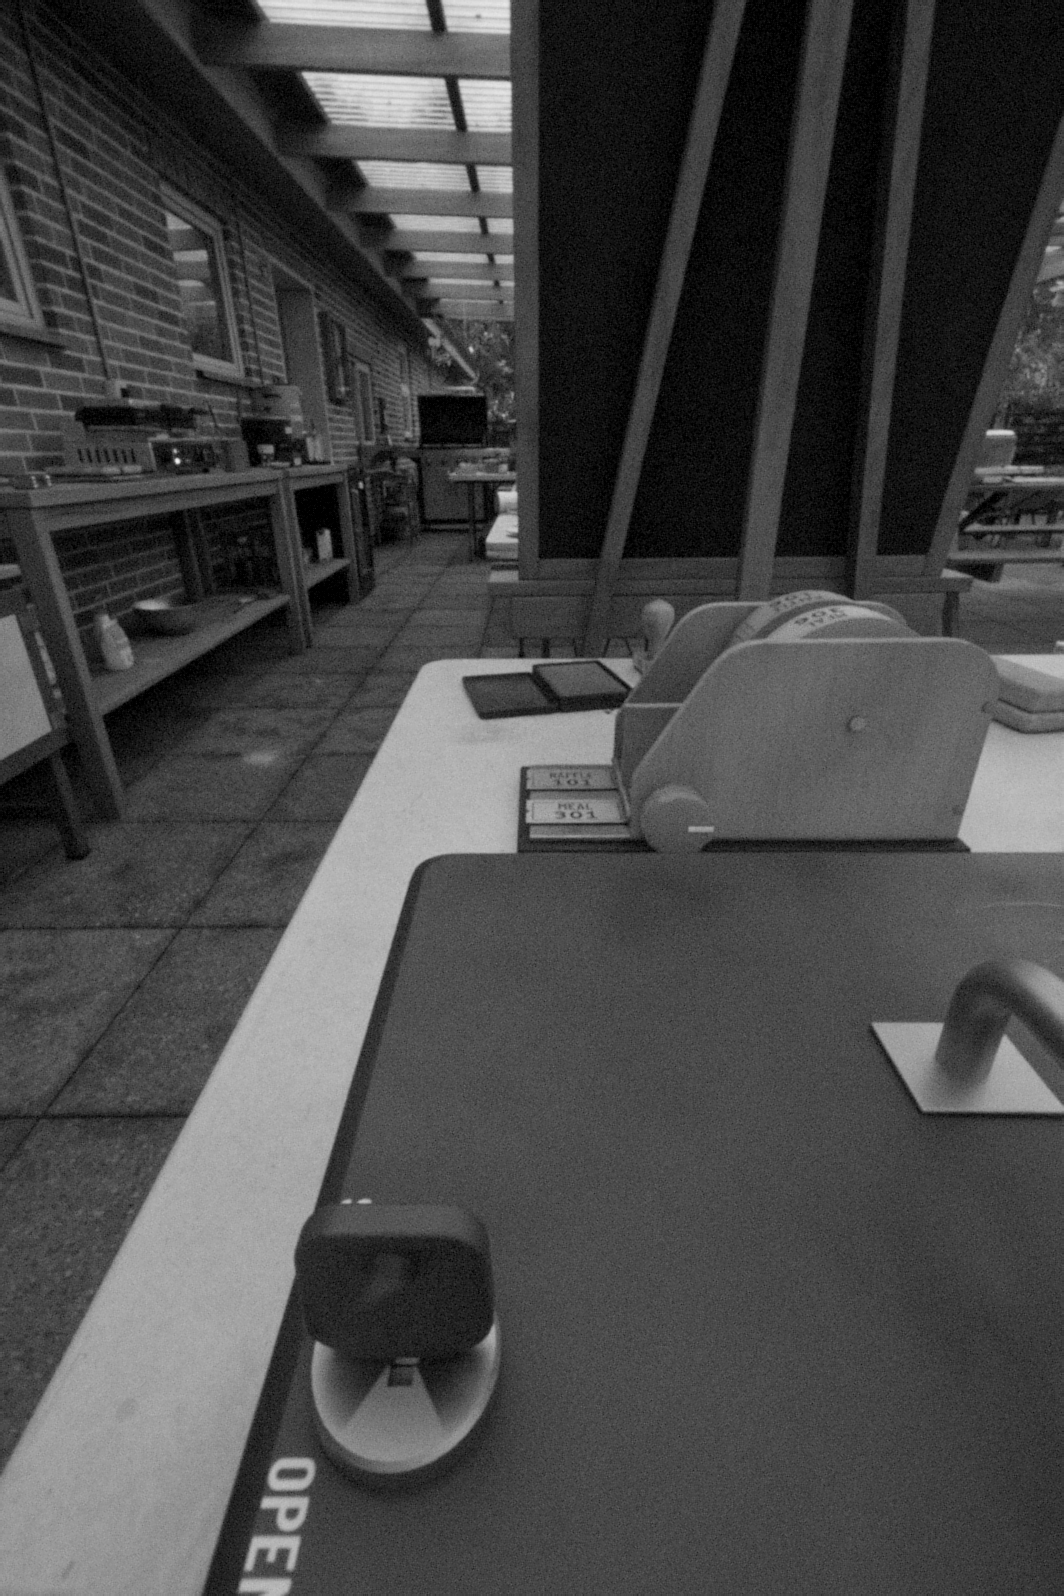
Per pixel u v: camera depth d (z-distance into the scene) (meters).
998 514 6.532
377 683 3.262
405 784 0.511
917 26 0.638
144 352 3.251
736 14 0.634
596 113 0.692
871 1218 0.124
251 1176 0.237
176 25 2.766
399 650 3.796
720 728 0.384
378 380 8.084
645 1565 0.087
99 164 2.943
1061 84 0.683
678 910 0.206
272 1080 0.273
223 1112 0.260
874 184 0.720
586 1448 0.096
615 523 0.863
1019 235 0.742
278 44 2.897
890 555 0.916
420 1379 0.099
